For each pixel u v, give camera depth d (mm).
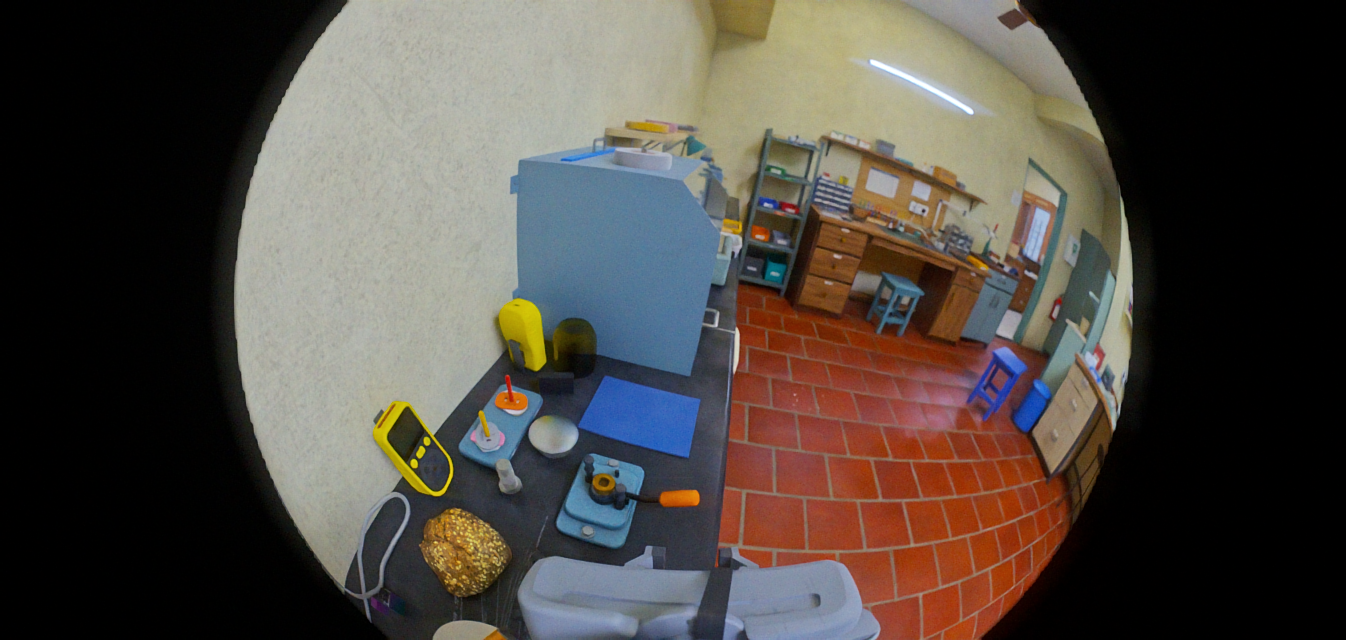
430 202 342
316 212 170
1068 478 1013
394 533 247
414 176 300
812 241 2560
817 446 1548
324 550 107
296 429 145
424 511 299
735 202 2121
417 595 188
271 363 119
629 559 331
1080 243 2200
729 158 2855
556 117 588
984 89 1995
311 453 162
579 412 526
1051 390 1533
